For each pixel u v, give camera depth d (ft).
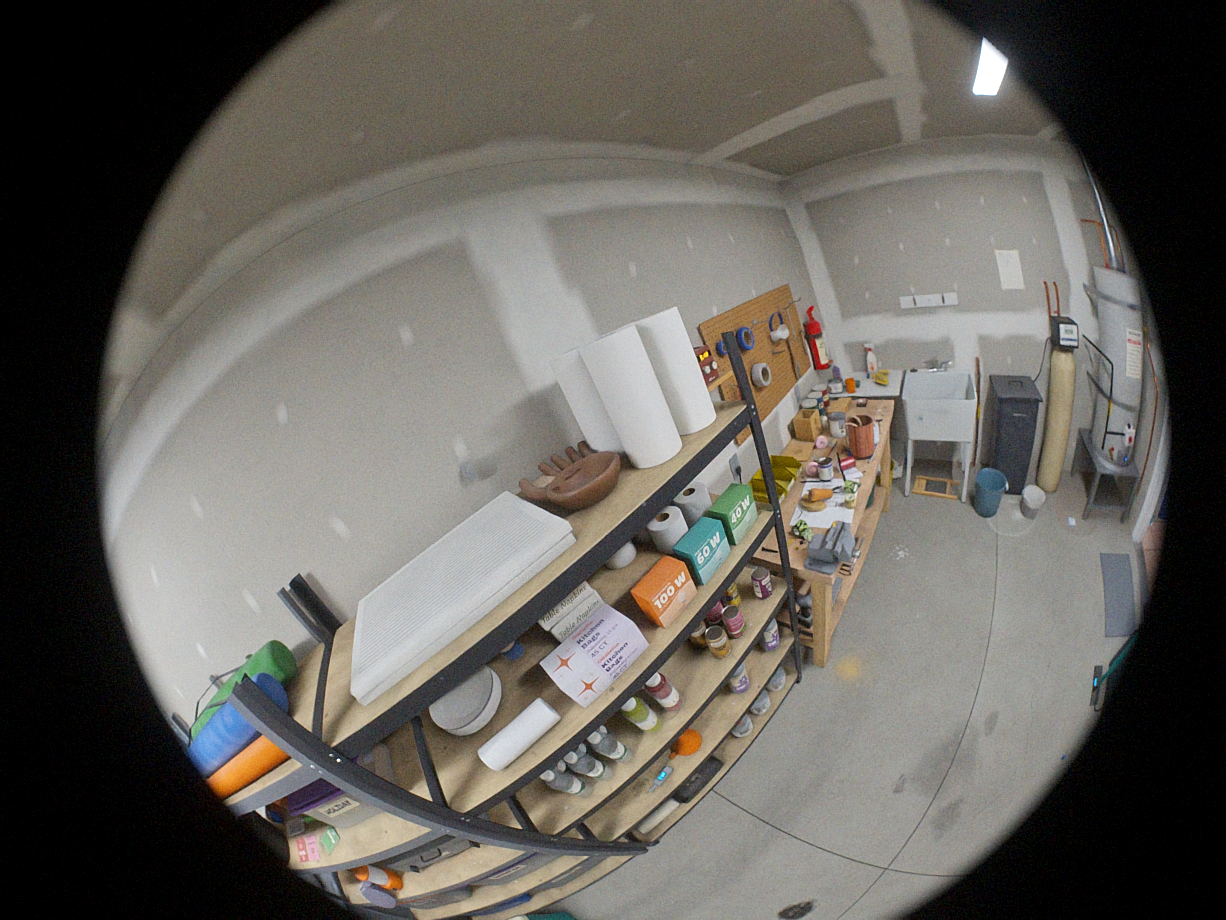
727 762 3.460
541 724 1.682
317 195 1.213
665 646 2.164
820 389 6.680
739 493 2.839
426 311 2.344
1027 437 3.709
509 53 0.972
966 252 3.916
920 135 2.685
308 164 0.850
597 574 3.223
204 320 0.866
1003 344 4.171
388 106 0.905
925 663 3.352
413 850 0.937
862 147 3.896
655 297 3.917
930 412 5.316
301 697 1.049
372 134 1.066
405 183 1.914
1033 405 3.354
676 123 2.774
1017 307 3.412
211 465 1.097
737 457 5.108
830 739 3.258
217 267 0.745
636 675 2.015
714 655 2.964
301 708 0.947
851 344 7.705
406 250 2.128
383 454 2.220
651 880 1.900
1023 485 4.091
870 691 3.602
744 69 1.665
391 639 1.318
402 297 2.189
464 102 1.310
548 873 1.520
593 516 2.007
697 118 2.718
